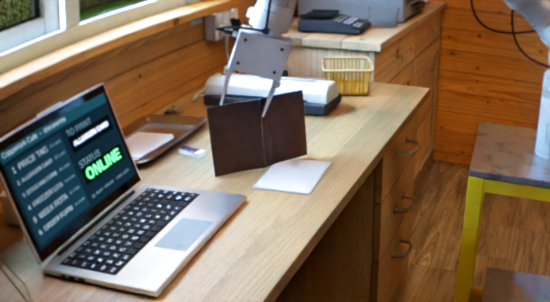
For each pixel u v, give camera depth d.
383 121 1.493
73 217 0.960
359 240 1.632
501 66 2.854
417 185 2.873
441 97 3.039
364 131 1.428
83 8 9.619
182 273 0.901
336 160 1.273
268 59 1.084
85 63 1.238
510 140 1.448
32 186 0.875
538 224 2.630
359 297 1.728
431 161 3.150
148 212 1.042
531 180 1.256
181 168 1.238
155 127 1.462
